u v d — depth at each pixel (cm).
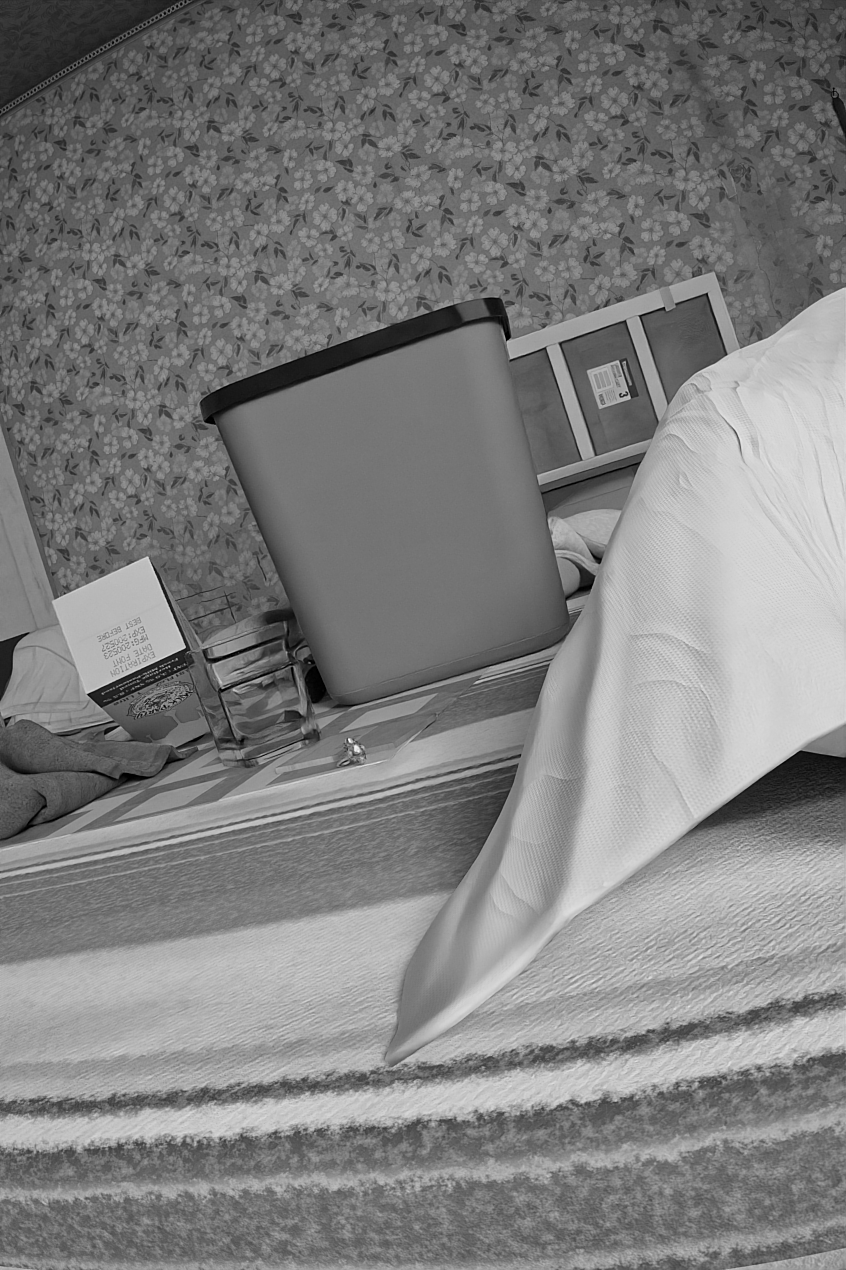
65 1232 27.9
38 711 147.6
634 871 23.8
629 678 27.5
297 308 313.2
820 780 35.3
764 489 28.4
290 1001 33.1
